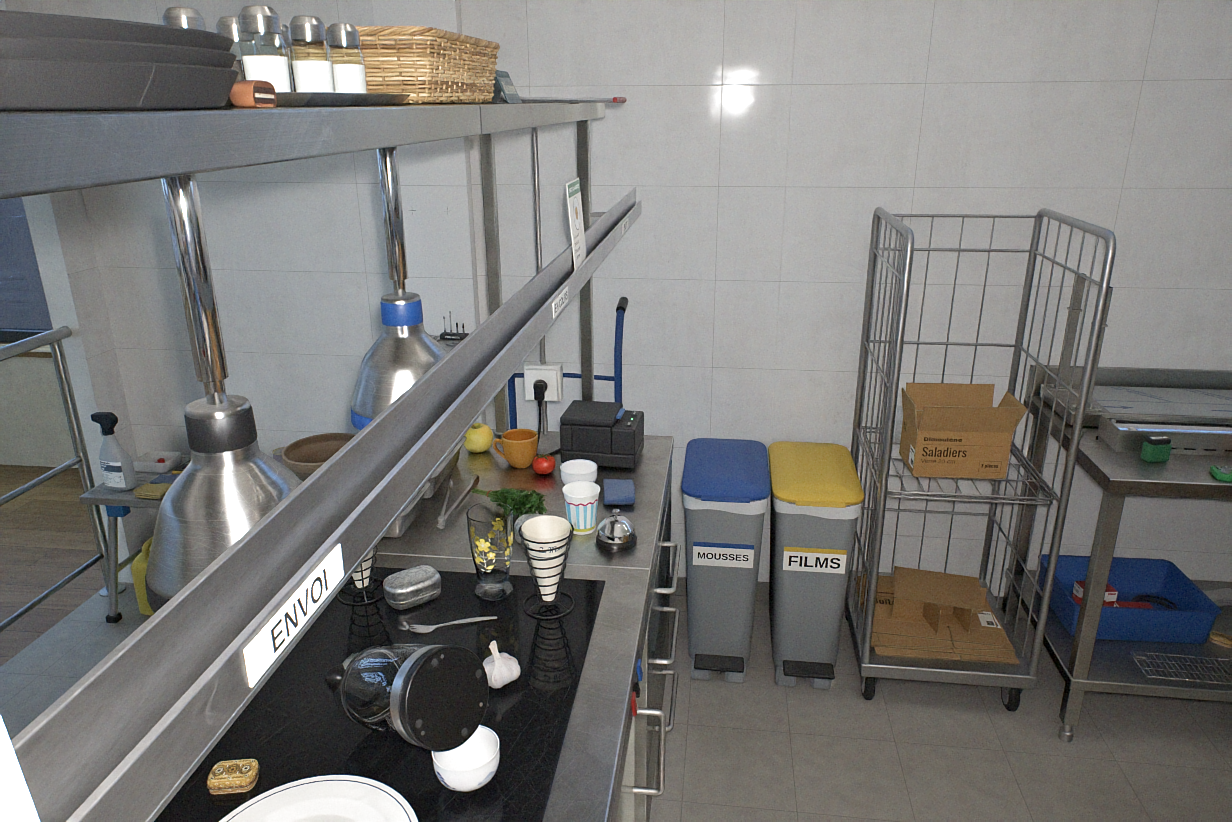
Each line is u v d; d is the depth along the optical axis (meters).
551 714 1.275
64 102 0.422
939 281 2.754
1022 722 2.589
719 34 2.593
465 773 1.096
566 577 1.649
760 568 3.173
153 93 0.462
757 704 2.664
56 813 0.305
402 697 1.077
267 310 3.070
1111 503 2.252
